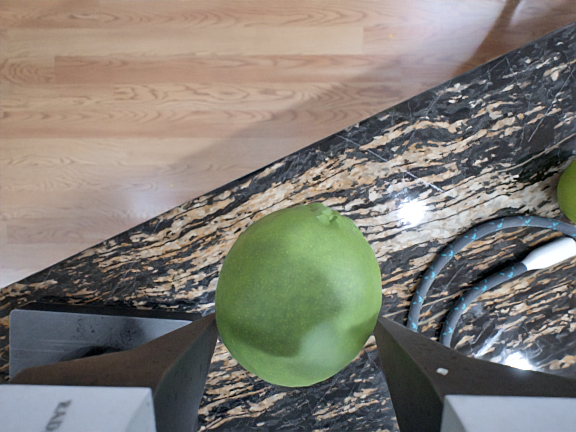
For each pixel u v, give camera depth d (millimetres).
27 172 1144
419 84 1118
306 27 1104
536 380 73
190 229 238
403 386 90
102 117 1128
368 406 249
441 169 234
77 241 1163
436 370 77
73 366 78
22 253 1166
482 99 230
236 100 1123
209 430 250
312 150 233
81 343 229
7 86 1121
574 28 227
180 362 84
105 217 1156
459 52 1109
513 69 229
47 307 234
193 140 1134
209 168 1142
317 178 235
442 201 236
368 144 233
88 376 74
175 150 1137
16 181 1146
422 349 91
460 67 1113
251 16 1101
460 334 244
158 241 239
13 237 1162
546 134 232
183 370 87
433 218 237
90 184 1147
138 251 239
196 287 241
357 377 247
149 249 239
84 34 1107
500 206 236
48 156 1139
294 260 95
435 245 239
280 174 235
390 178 235
